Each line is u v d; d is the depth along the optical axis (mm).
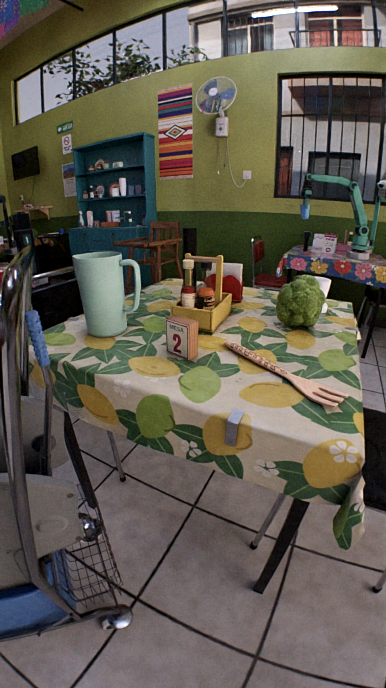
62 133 3456
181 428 494
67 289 1162
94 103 3057
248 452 440
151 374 556
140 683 493
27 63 3180
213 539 912
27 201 4313
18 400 266
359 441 379
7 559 407
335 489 386
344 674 465
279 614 663
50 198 4044
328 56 1847
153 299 1005
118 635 615
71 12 2551
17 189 4319
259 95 2284
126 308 717
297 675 491
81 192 3575
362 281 1837
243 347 627
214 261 734
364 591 683
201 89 2483
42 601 463
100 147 3229
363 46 1695
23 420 548
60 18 2645
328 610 651
